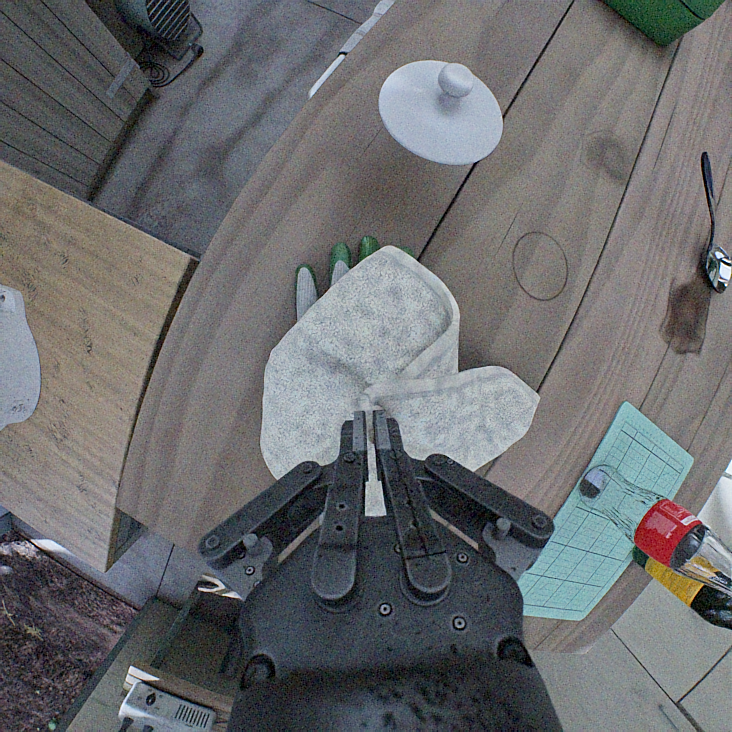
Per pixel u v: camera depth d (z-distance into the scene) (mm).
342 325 164
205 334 198
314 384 184
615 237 211
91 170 682
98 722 525
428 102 117
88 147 627
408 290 173
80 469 220
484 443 214
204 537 77
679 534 134
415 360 159
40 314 196
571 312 217
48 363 203
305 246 195
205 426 207
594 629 295
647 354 231
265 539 86
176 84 749
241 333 200
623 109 193
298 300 186
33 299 193
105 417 216
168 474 210
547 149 196
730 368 248
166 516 215
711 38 184
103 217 191
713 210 169
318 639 52
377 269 174
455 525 105
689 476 265
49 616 1022
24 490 217
